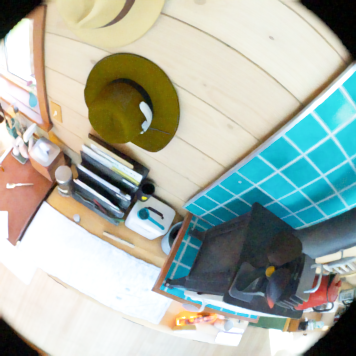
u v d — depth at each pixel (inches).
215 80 16.17
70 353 44.11
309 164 16.56
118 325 57.91
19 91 33.00
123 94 17.89
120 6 10.58
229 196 26.68
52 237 35.18
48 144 34.72
